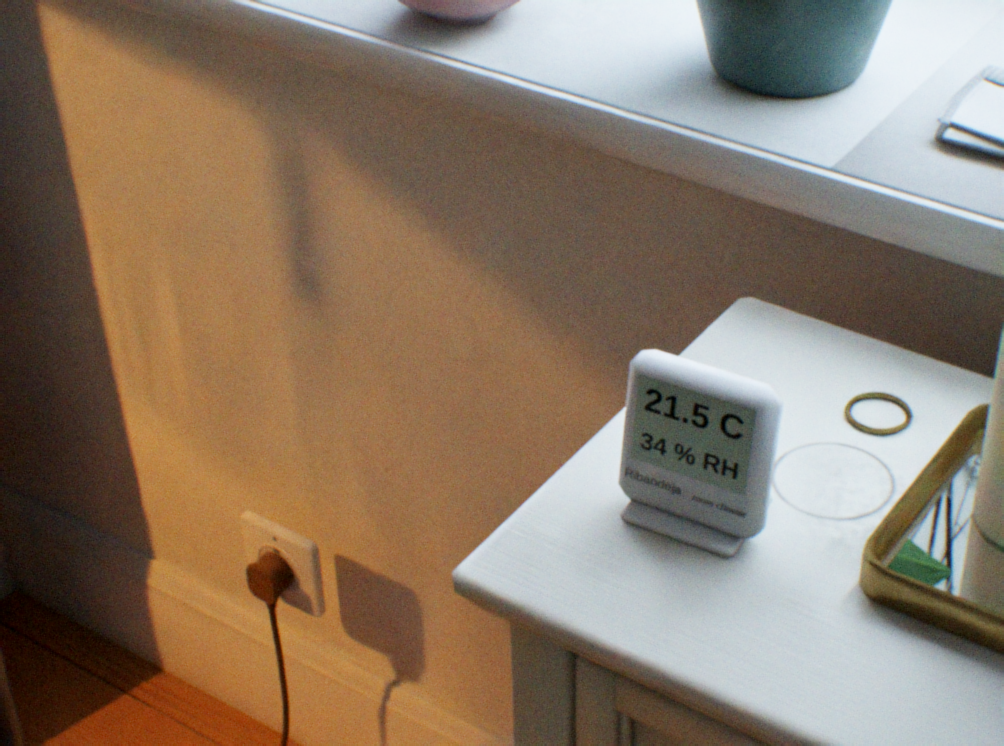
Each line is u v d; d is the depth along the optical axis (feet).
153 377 5.362
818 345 3.268
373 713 5.482
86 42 4.743
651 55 3.724
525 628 2.800
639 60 3.707
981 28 3.792
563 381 4.335
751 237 3.778
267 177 4.592
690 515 2.835
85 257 5.251
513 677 2.953
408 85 3.791
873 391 3.152
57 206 5.203
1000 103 3.439
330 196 4.488
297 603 5.099
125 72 4.712
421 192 4.290
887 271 3.619
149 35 4.580
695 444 2.775
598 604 2.732
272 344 4.937
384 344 4.657
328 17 3.910
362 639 5.420
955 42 3.741
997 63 3.659
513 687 2.967
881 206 3.253
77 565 6.103
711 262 3.876
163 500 5.682
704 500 2.808
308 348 4.852
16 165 5.219
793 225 3.698
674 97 3.571
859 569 2.782
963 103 3.439
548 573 2.791
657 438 2.808
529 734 3.008
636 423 2.817
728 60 3.544
